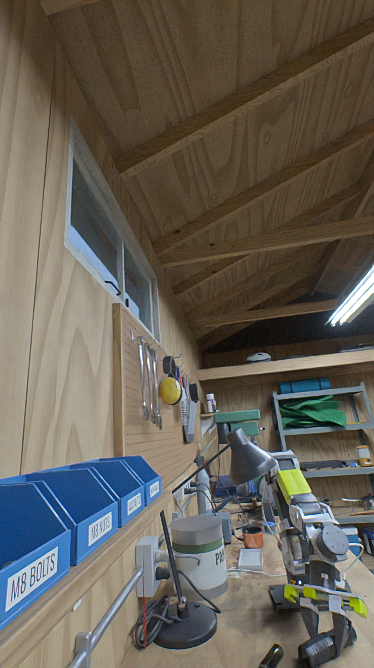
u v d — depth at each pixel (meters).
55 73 0.718
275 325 3.977
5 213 0.474
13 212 0.494
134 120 1.143
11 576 0.206
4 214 0.471
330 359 2.879
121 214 1.113
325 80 1.410
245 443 0.833
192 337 3.002
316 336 3.848
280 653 0.610
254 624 0.732
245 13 1.023
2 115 0.499
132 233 1.230
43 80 0.655
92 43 0.897
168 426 1.304
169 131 1.236
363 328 3.784
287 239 1.699
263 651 0.642
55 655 0.453
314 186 2.118
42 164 0.604
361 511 2.827
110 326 0.853
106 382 0.774
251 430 2.105
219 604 0.831
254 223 2.146
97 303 0.784
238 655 0.637
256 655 0.633
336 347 3.676
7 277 0.459
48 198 0.610
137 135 1.198
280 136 1.569
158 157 1.230
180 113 1.207
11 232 0.482
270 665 0.579
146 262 1.431
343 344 3.673
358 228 1.650
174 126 1.240
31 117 0.587
